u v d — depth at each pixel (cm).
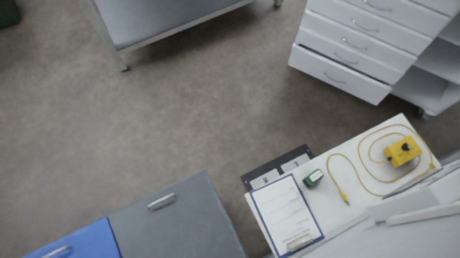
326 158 114.5
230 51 231.9
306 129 210.5
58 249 111.5
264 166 200.7
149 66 227.0
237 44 234.1
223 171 200.1
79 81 222.3
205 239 116.3
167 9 215.9
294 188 110.2
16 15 235.2
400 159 108.8
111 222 118.3
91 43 233.6
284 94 219.7
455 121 213.2
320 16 166.8
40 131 208.9
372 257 52.2
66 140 206.8
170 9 215.9
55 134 208.2
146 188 196.0
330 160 114.3
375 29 156.3
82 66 226.6
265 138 208.1
